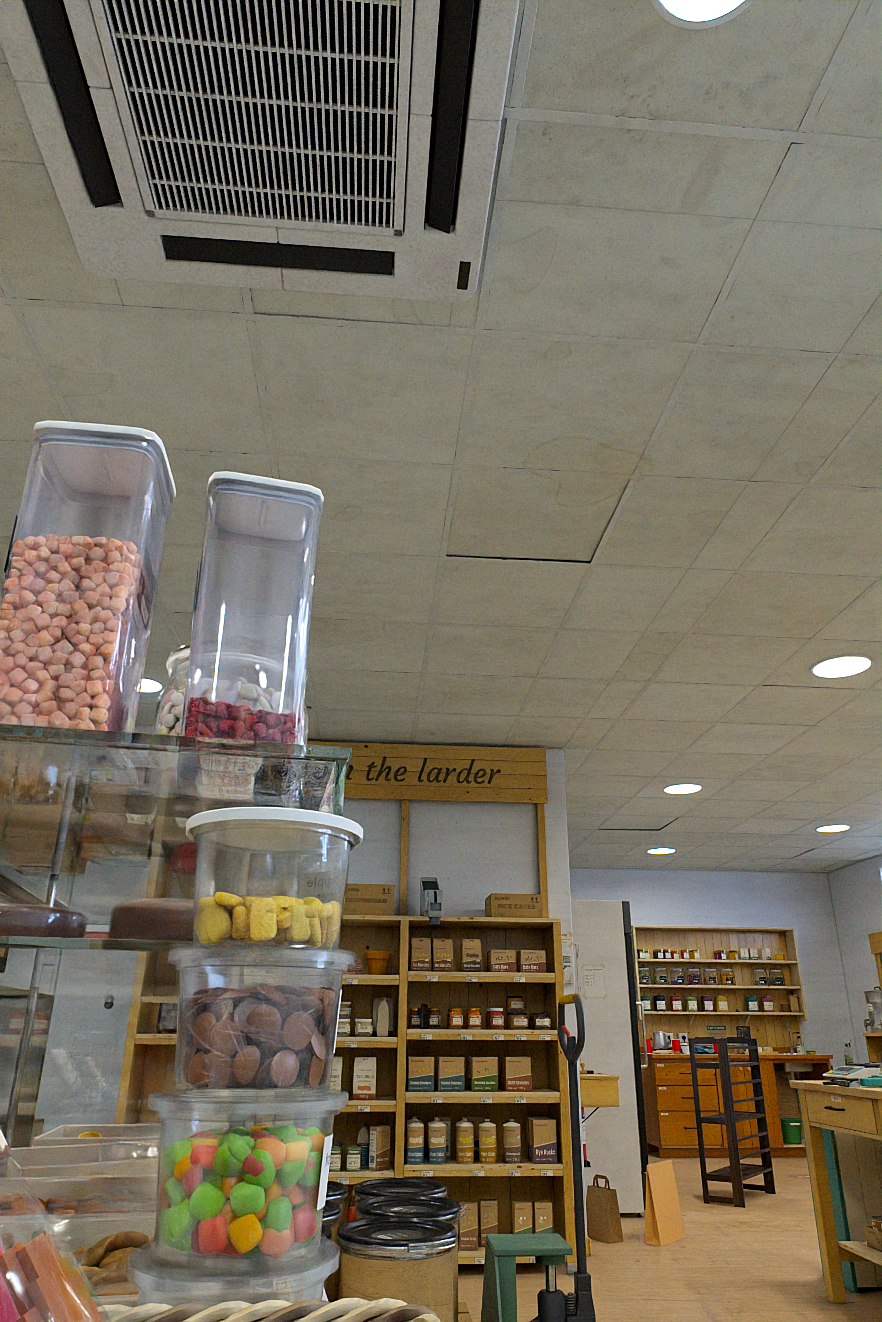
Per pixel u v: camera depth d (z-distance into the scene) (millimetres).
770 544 3300
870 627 3967
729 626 3967
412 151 1801
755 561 3420
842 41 1626
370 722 5227
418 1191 3084
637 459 2817
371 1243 2368
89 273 2137
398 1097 4467
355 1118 4710
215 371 2452
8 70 1684
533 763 5563
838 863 9432
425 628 4005
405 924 4803
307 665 4413
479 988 5022
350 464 2850
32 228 2018
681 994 9302
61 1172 1140
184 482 2949
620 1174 5624
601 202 1947
